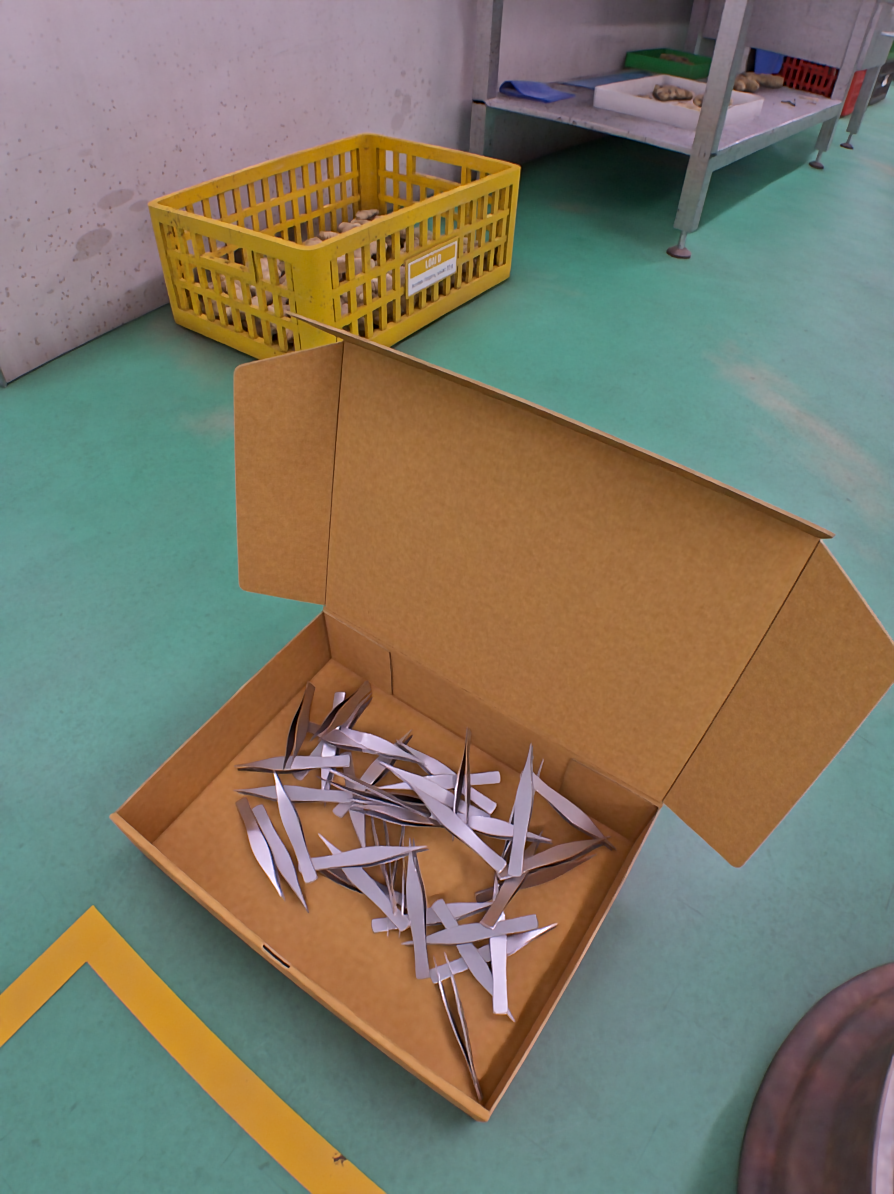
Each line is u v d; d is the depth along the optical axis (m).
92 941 0.465
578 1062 0.432
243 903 0.491
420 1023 0.444
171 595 0.683
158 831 0.517
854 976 0.467
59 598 0.674
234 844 0.520
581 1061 0.432
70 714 0.588
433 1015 0.448
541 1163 0.391
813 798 0.564
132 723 0.586
